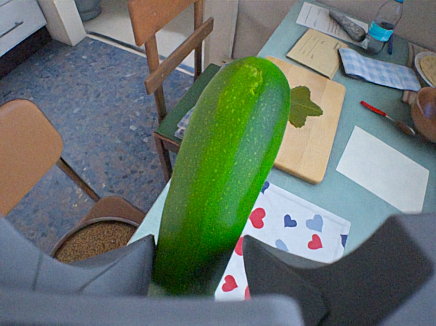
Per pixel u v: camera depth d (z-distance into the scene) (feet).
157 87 2.307
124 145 4.279
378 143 1.582
